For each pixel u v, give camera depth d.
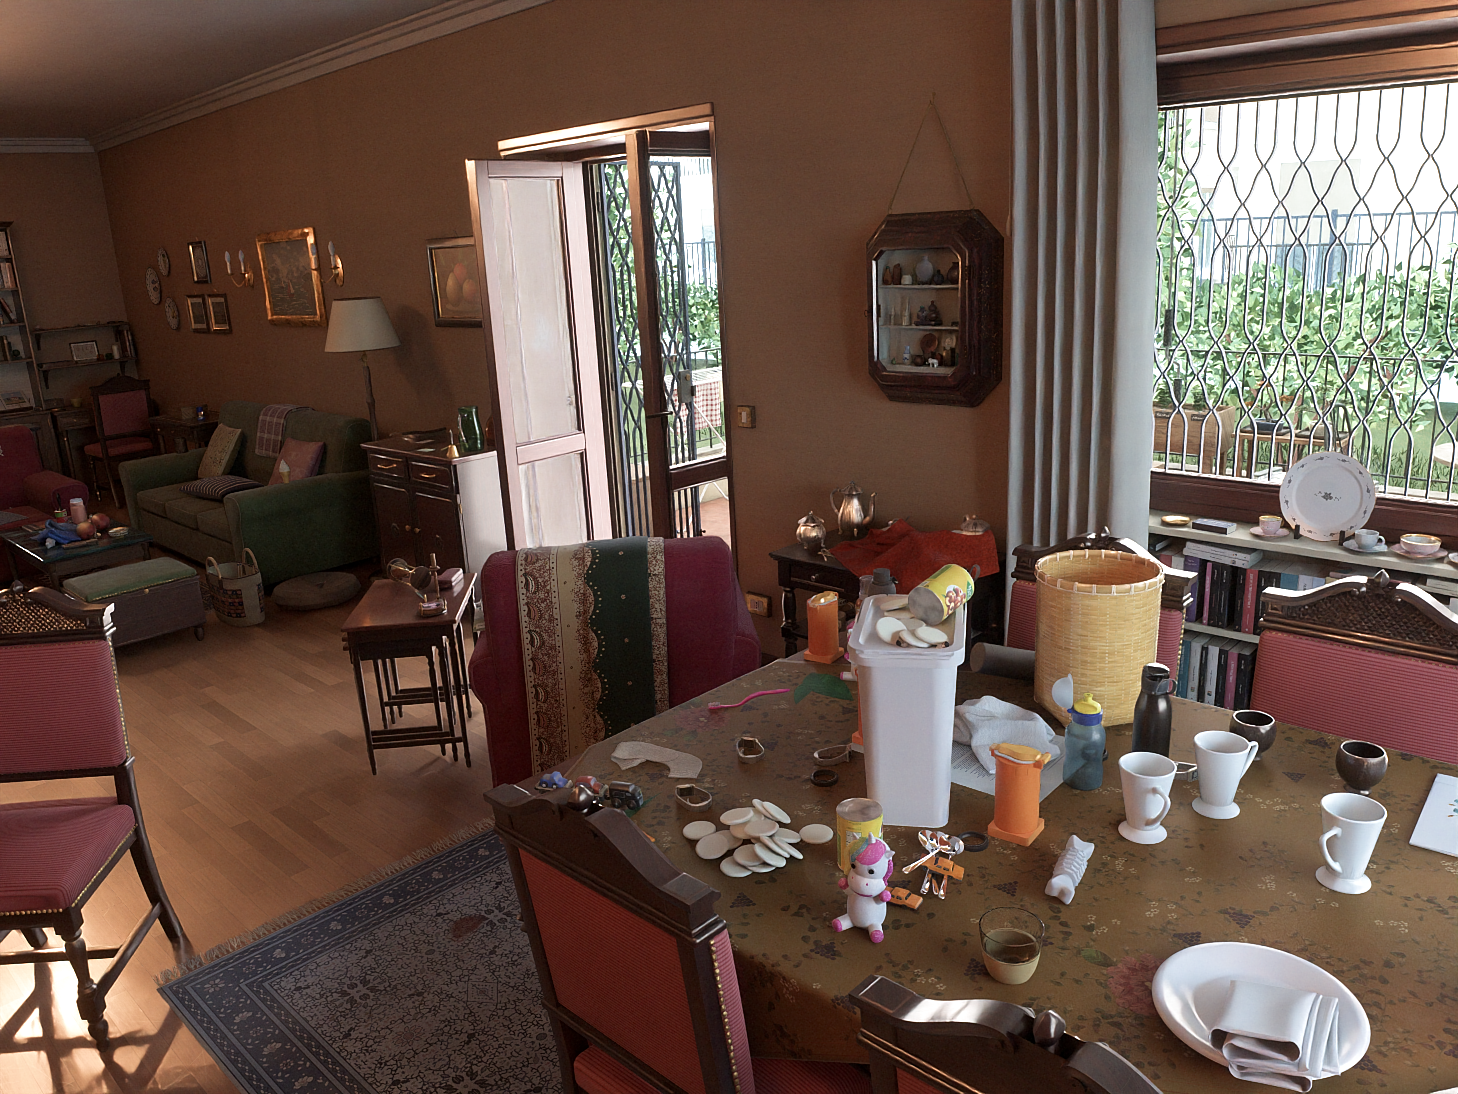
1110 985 1.463
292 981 2.756
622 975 1.556
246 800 3.728
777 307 4.122
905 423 3.841
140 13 4.684
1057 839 1.826
